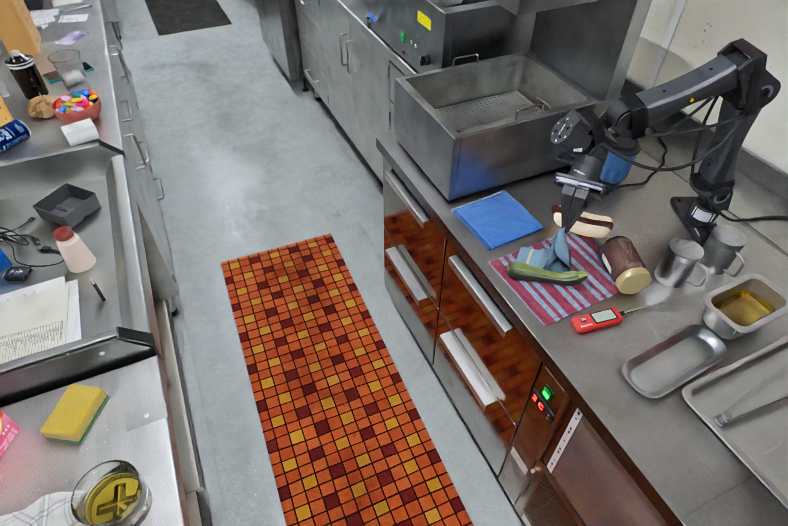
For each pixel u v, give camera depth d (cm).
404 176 144.8
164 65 364.5
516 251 121.2
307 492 158.1
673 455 87.2
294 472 162.4
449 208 132.8
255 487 159.5
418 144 139.1
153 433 90.7
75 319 110.1
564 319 107.6
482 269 117.5
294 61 319.8
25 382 94.1
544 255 118.7
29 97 169.5
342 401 180.0
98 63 189.9
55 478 85.0
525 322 106.9
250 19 425.8
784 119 131.8
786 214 132.4
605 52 128.0
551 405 111.1
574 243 123.4
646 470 85.3
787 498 82.3
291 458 165.6
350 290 216.4
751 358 98.8
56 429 87.5
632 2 116.6
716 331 104.1
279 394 181.7
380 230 243.8
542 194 137.3
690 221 127.4
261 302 211.3
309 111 321.2
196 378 186.4
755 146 140.6
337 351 194.7
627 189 139.2
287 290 216.1
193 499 142.5
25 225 133.3
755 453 87.5
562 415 105.8
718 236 112.2
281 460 165.1
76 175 145.0
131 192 138.2
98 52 196.6
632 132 103.9
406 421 175.0
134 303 108.2
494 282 114.7
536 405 117.5
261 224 246.0
